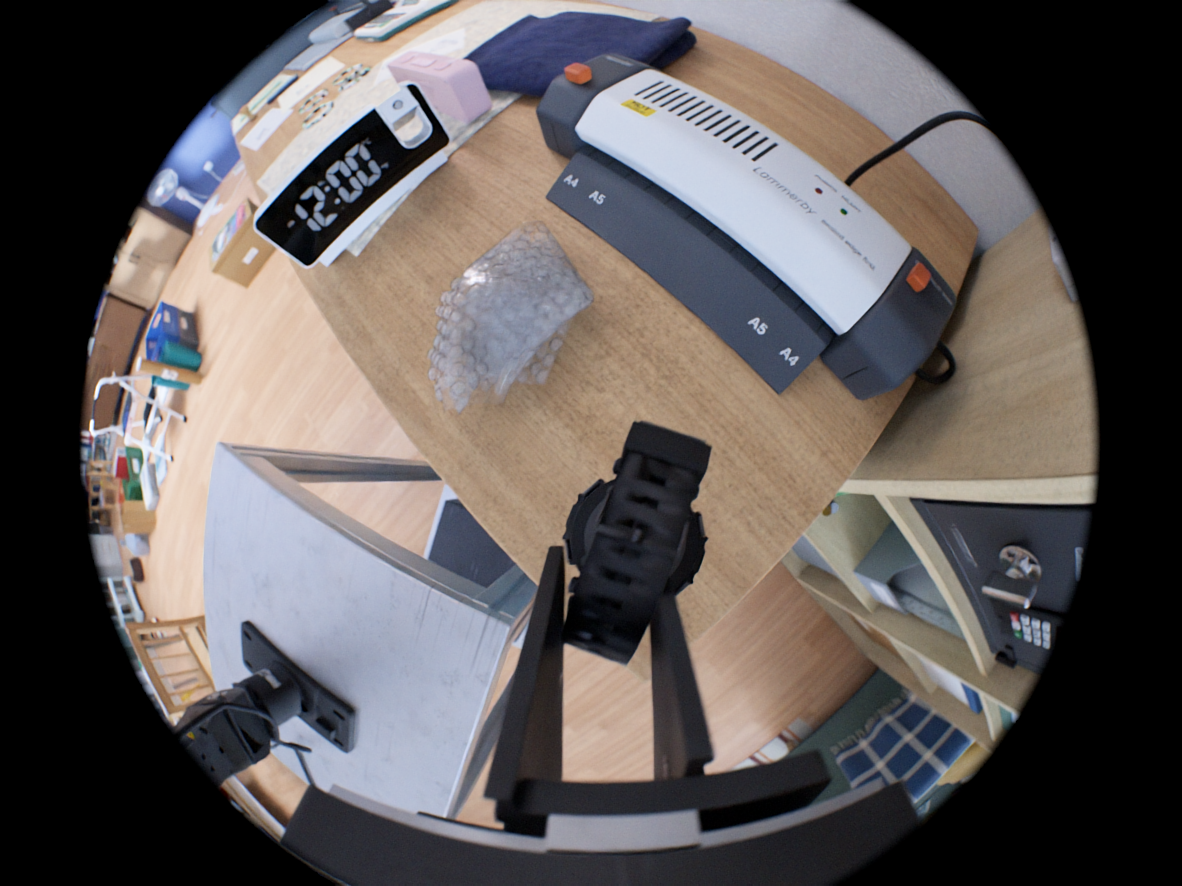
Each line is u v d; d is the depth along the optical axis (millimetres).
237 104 428
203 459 1326
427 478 828
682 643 70
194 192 1422
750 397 244
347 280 289
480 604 276
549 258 268
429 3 321
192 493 1326
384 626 269
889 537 569
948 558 258
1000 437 128
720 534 238
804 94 262
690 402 248
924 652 391
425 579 279
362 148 216
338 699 266
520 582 374
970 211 230
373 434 1200
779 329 225
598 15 260
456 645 262
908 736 526
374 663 268
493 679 265
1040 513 112
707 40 282
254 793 1154
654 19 290
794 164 181
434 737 256
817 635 989
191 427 1364
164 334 1112
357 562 277
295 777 1126
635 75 202
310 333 1280
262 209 194
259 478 298
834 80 245
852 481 276
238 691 186
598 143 225
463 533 879
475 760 462
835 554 609
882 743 586
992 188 169
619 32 256
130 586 1346
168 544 1350
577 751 1031
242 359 1332
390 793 254
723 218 203
